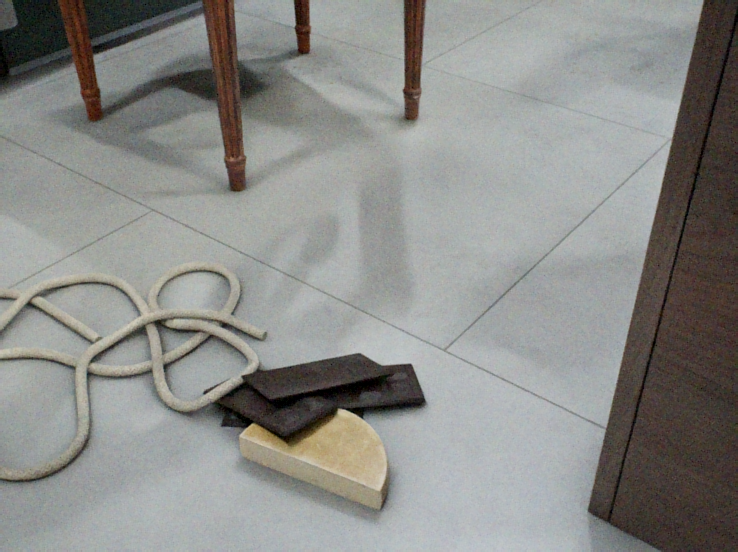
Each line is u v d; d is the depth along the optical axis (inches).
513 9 68.02
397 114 52.79
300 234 42.05
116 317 36.83
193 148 49.16
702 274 21.73
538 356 34.90
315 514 28.53
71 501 28.94
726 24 18.48
